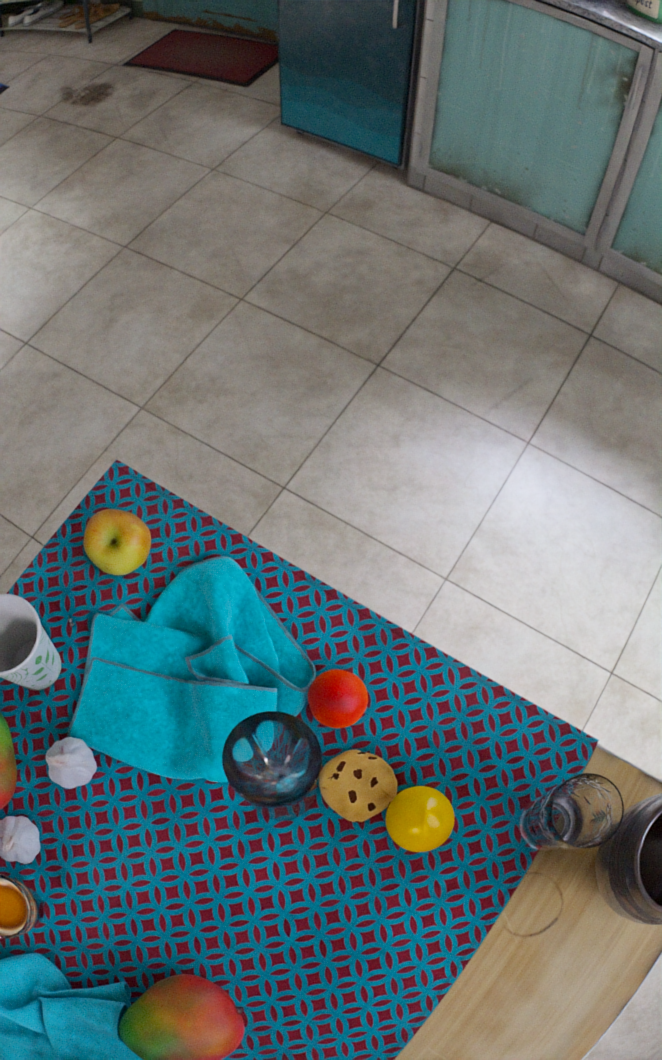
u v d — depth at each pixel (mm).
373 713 776
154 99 2404
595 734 1503
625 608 1621
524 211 1995
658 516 1717
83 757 717
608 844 611
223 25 2613
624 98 1514
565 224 1955
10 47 2715
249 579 837
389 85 1900
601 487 1748
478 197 2070
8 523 1695
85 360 1891
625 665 1565
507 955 668
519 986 652
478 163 1949
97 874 699
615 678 1553
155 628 786
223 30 2638
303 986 655
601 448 1793
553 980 653
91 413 1822
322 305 1967
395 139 2061
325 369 1878
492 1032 629
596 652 1578
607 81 1500
